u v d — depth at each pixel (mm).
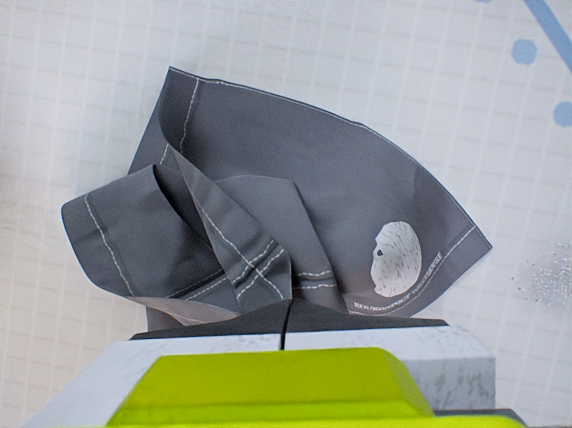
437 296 175
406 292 158
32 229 192
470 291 179
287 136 177
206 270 173
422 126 174
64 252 192
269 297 139
